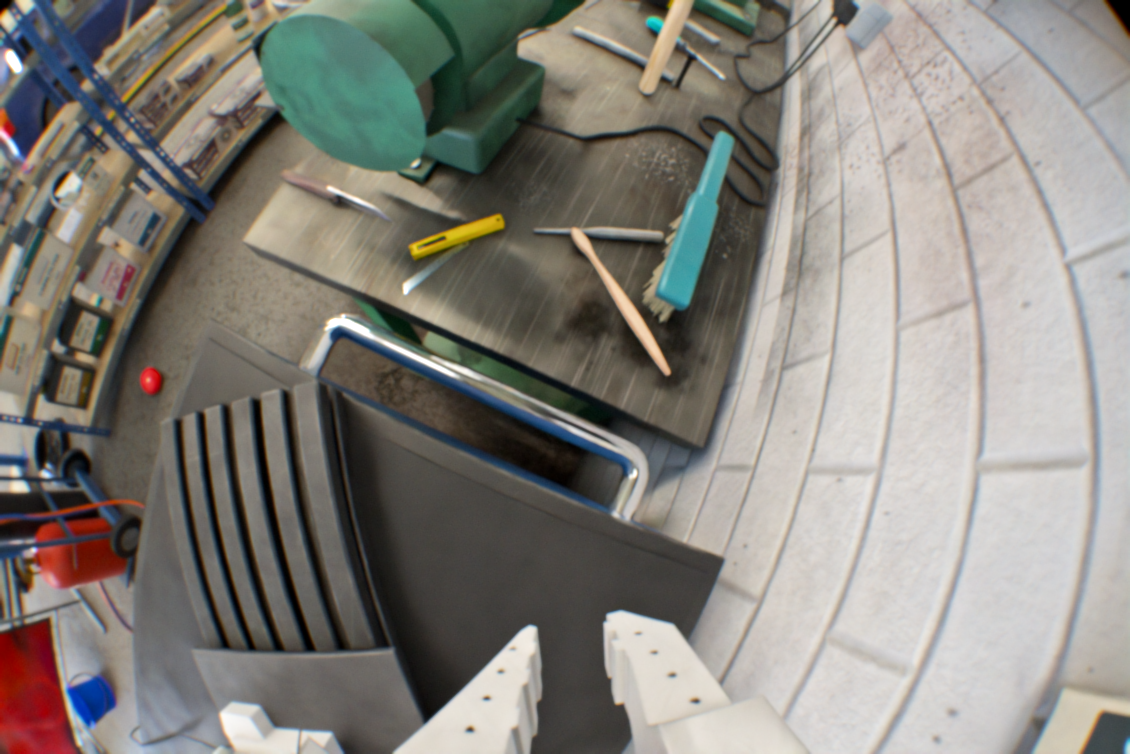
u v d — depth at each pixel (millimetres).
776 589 239
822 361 298
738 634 250
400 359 312
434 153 383
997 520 98
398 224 386
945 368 161
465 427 1189
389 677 162
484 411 1204
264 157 1193
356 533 198
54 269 458
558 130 397
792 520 260
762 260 498
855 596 169
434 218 393
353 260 373
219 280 1105
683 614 236
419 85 190
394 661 164
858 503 202
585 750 211
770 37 600
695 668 65
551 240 409
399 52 164
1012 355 109
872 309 248
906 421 185
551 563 229
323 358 305
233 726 123
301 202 371
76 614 687
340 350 1157
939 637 102
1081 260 56
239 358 213
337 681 156
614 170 437
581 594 228
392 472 222
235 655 145
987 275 132
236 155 1171
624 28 502
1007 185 106
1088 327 56
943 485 140
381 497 219
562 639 222
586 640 224
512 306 392
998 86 85
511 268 397
